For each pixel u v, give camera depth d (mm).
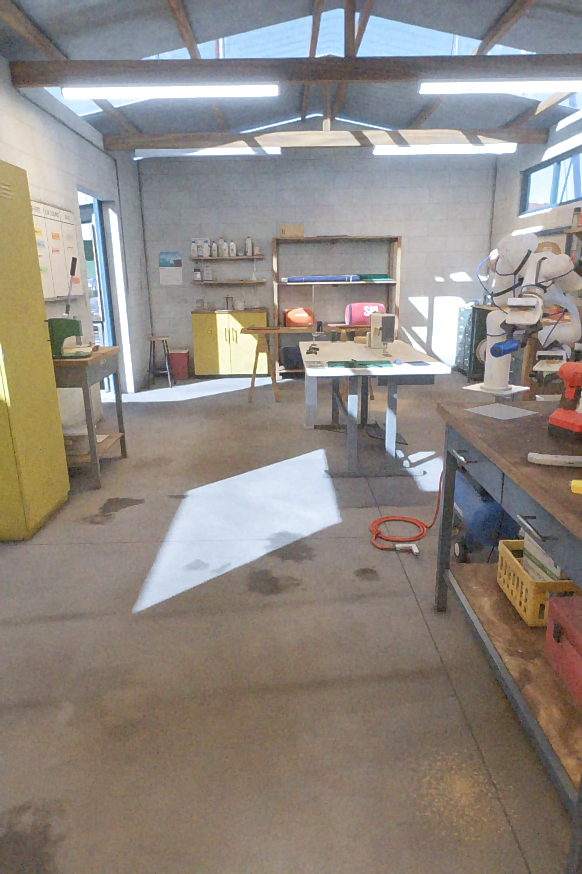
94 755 1618
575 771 1307
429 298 7612
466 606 1963
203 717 1750
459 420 1838
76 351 3538
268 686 1877
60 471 3352
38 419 3067
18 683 1912
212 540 2925
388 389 3650
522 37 4262
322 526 3065
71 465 3639
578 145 5200
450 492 2125
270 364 5976
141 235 7213
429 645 2069
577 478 1307
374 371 3473
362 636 2128
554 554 1258
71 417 4717
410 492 3518
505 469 1452
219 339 7391
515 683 1592
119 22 3804
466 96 5621
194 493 3565
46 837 1382
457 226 7358
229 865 1309
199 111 6025
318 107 6960
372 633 2144
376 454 4272
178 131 6607
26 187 2980
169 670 1962
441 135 5755
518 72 3818
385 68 3799
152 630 2187
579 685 1490
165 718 1749
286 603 2351
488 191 7243
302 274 7498
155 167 7103
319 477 3808
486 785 1501
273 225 7319
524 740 1643
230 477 3838
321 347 4556
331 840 1362
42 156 4248
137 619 2259
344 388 6363
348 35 3742
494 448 1540
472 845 1344
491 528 2517
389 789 1494
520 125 5871
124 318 6452
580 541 1145
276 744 1644
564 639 1560
